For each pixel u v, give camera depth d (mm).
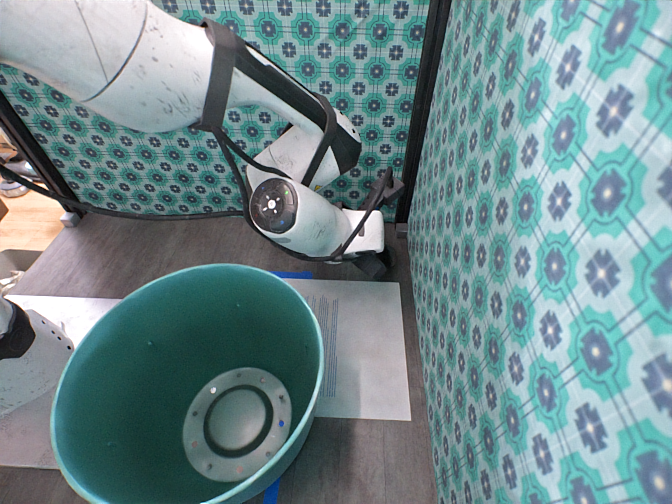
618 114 189
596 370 199
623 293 181
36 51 250
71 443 369
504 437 309
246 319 592
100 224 904
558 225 240
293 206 417
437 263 567
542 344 254
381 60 629
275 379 628
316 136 446
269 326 590
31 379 579
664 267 158
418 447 563
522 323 285
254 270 501
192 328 571
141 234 882
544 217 258
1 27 234
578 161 221
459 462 426
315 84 665
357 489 524
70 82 274
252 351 632
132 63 280
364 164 794
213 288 534
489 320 351
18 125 739
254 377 630
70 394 396
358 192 854
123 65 281
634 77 179
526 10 297
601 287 197
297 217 419
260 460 544
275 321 572
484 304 365
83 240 865
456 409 445
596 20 209
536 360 262
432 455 556
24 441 550
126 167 823
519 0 310
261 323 592
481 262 378
